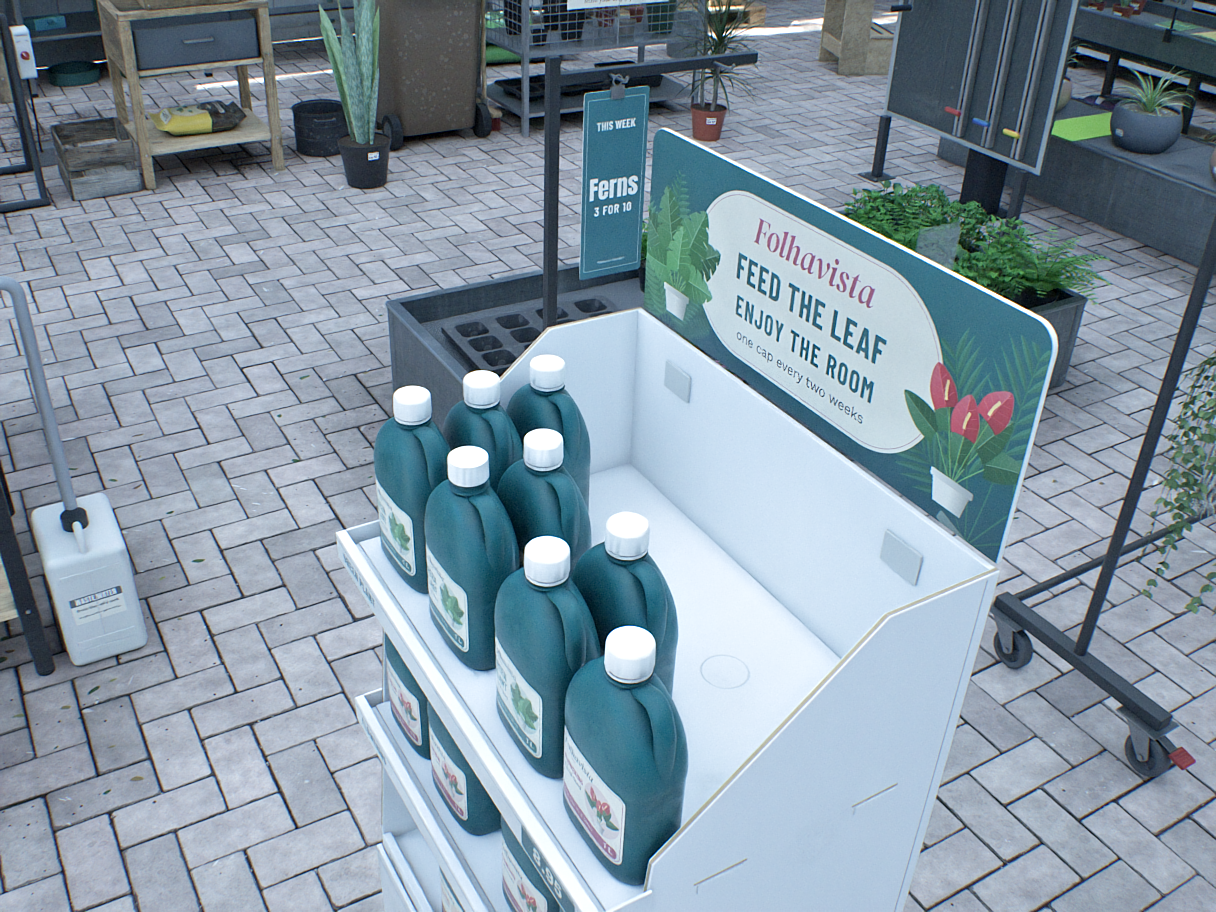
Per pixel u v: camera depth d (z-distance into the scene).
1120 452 3.500
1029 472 3.379
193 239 4.669
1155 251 4.910
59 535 2.480
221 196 5.093
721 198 1.237
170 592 2.795
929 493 1.067
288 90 6.570
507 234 4.804
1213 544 3.099
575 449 1.307
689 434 1.401
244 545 2.965
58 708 2.454
